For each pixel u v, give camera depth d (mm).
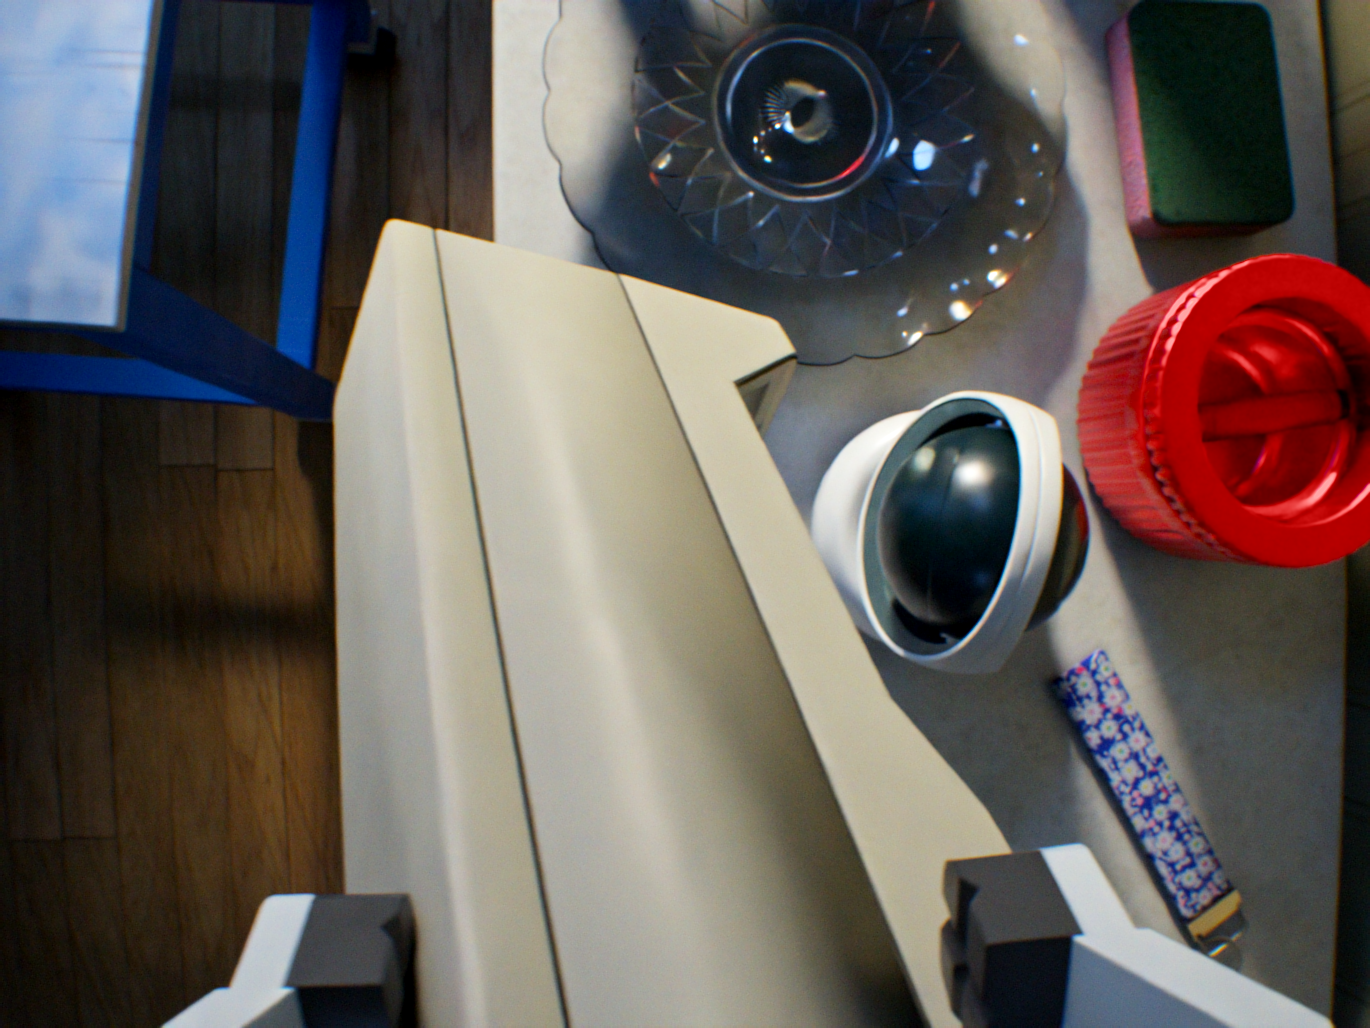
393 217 1267
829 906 140
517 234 488
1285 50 517
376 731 169
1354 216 532
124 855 1251
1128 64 489
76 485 1241
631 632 168
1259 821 521
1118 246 510
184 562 1253
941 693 506
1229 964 521
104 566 1246
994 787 509
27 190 568
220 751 1259
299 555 1264
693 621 176
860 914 141
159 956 1256
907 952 138
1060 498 384
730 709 163
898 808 158
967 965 129
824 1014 127
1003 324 506
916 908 144
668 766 149
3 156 566
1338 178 542
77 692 1244
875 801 158
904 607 442
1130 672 514
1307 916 524
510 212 487
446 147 1271
